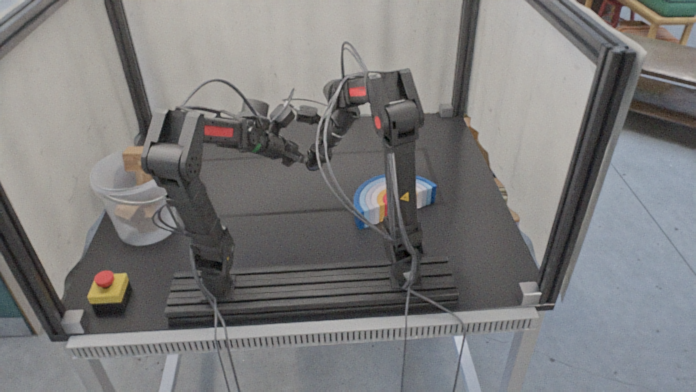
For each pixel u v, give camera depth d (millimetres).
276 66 1746
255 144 1154
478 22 1655
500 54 1481
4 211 926
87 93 1430
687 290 2393
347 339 1147
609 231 2728
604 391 1997
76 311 1125
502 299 1180
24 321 2186
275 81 1780
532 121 1262
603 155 929
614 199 2941
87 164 1376
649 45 3579
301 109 1305
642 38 3683
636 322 2255
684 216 2813
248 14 1636
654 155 3291
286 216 1426
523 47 1298
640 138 3455
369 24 1675
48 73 1200
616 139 916
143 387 2047
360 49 1729
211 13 1624
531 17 1242
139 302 1190
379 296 1141
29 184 1111
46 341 2227
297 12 1638
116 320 1150
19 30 1017
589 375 2055
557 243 1055
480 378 2057
